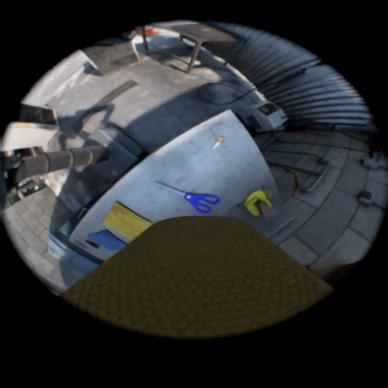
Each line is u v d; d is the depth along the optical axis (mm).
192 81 816
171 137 1046
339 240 138
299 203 445
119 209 296
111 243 348
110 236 332
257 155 314
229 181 329
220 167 309
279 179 694
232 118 261
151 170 281
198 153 285
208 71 763
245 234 74
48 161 217
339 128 377
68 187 982
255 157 315
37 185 784
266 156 1052
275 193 389
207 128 264
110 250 365
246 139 290
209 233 83
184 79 792
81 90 538
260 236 66
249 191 357
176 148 271
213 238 72
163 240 69
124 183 280
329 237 189
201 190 325
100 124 836
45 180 827
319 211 318
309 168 546
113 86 666
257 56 339
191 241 68
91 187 1062
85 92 580
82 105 659
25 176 106
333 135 480
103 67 363
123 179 275
